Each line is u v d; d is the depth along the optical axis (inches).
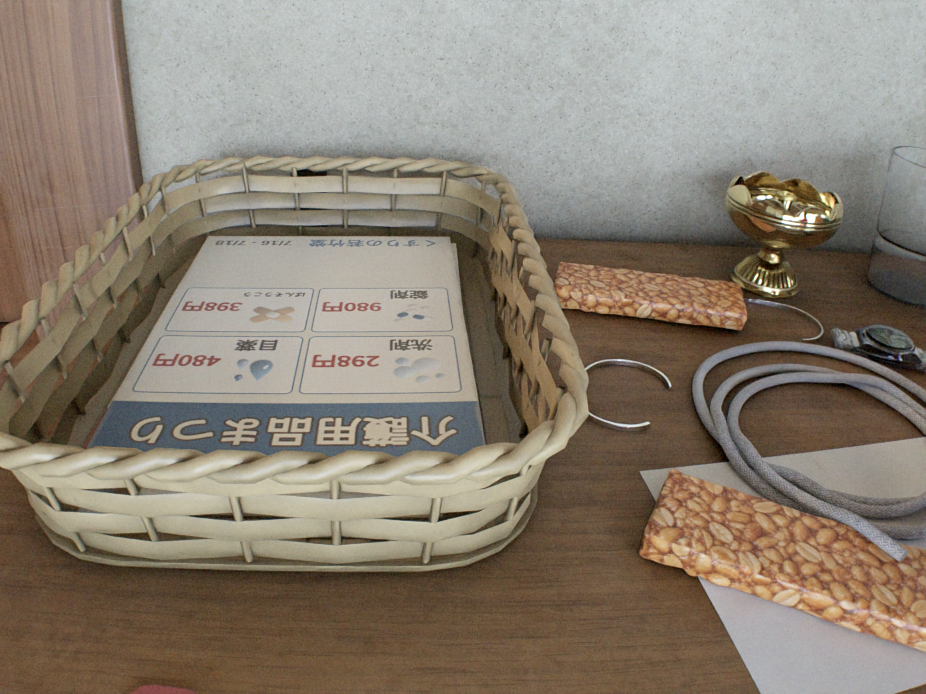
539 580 10.01
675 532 10.12
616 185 21.19
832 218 16.75
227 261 16.77
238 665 8.52
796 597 9.33
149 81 18.96
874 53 19.20
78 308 12.67
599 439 12.90
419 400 12.20
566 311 17.15
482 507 9.51
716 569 9.77
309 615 9.28
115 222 14.45
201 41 18.50
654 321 16.93
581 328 16.46
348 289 15.75
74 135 18.97
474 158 20.61
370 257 17.30
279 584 9.70
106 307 13.76
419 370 13.01
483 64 19.22
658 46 19.09
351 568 9.79
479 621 9.35
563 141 20.44
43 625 8.70
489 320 16.26
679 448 12.75
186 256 18.21
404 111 19.81
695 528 10.20
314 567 9.74
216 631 8.94
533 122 20.12
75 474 8.12
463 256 19.26
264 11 18.20
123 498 8.81
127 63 18.64
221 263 16.66
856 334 16.31
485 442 11.27
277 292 15.48
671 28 18.83
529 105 19.86
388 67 19.16
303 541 10.20
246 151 20.18
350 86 19.38
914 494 11.73
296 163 18.61
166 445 10.80
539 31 18.80
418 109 19.80
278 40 18.62
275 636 8.95
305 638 8.96
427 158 18.96
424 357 13.40
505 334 14.58
